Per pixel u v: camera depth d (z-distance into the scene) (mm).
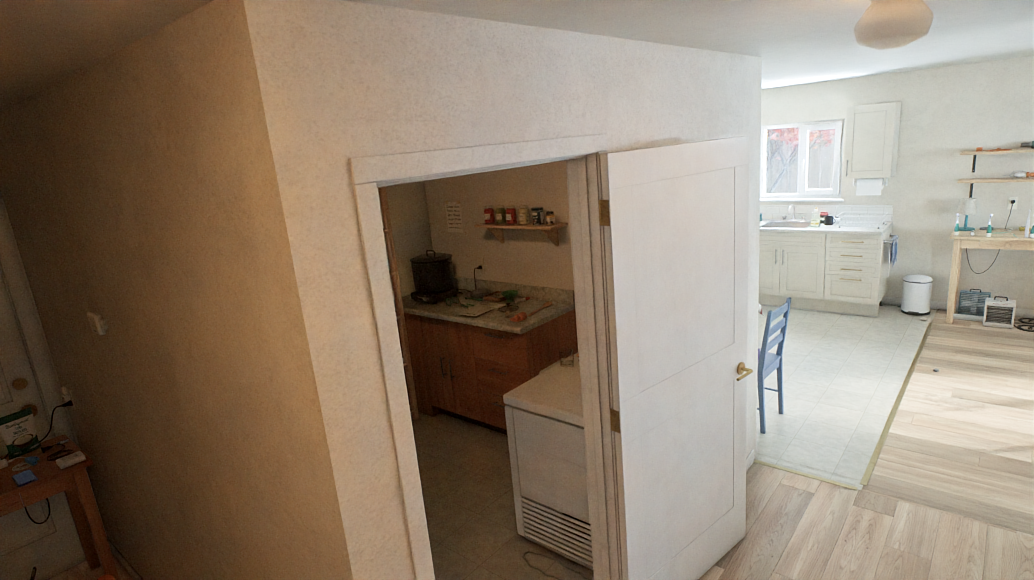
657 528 2467
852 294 6027
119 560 3243
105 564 2925
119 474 2740
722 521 2827
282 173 1150
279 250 1209
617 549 2388
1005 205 5516
